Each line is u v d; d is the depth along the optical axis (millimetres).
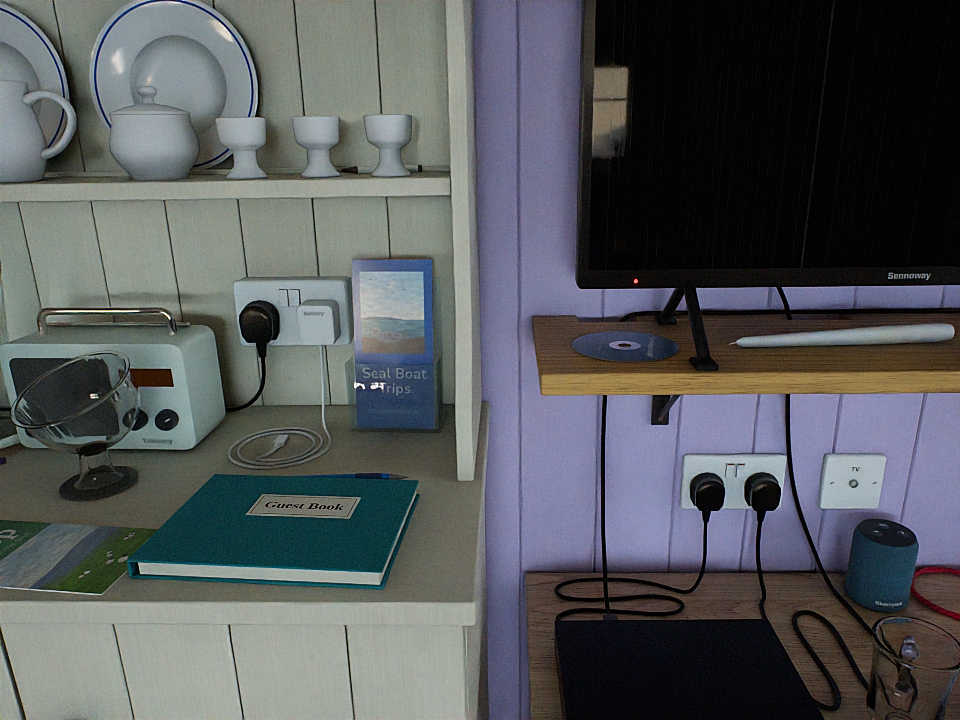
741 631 868
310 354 951
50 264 922
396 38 826
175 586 583
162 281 925
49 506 715
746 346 785
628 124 733
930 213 752
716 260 774
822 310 929
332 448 838
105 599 567
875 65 709
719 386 713
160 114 714
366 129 716
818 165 740
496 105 871
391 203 885
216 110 843
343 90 845
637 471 1021
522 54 852
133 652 592
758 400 984
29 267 924
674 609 979
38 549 637
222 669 595
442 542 639
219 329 943
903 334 780
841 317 933
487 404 969
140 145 711
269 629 581
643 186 752
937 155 734
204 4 806
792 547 1053
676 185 750
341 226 896
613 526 1050
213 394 871
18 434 838
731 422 994
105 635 588
